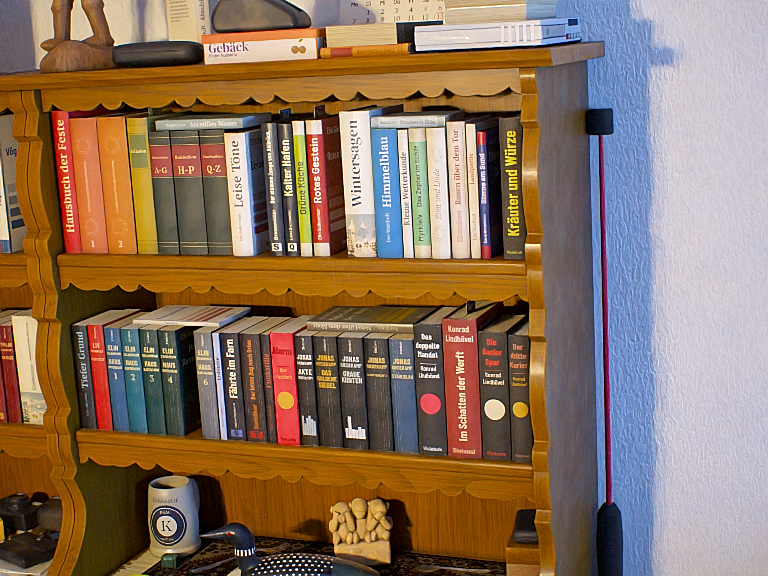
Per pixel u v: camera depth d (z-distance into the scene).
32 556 2.393
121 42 2.429
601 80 2.109
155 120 2.131
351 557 2.329
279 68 1.924
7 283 2.257
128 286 2.163
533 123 1.830
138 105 2.086
